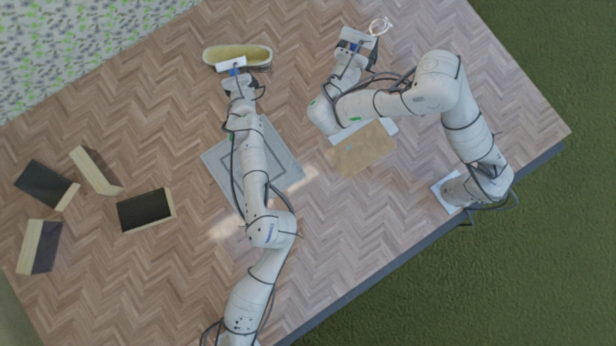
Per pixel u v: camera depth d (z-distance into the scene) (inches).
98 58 55.06
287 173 53.81
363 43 39.00
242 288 36.63
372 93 33.86
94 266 52.21
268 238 34.53
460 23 56.85
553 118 54.70
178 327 51.01
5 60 46.09
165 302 51.48
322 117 38.08
